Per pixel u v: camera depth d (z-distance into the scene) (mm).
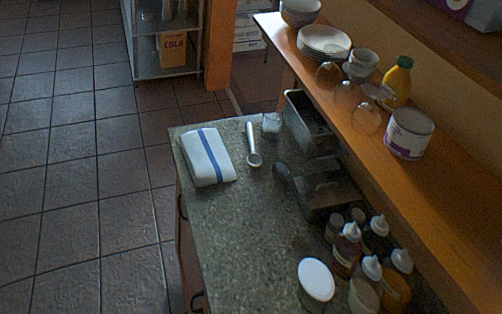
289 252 1225
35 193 2359
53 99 3014
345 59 1195
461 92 915
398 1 773
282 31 1318
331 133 1277
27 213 2259
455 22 711
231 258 1205
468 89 898
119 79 3210
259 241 1248
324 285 1076
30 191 2370
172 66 3198
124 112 2901
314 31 1242
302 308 1116
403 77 963
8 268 2036
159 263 2041
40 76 3237
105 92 3079
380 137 944
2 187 2394
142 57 3299
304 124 1306
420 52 1008
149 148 2631
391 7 753
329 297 1057
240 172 1451
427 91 1002
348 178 1341
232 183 1413
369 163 882
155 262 2045
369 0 802
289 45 1250
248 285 1150
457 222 788
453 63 634
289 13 1279
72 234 2160
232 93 3084
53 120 2835
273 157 1510
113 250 2091
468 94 900
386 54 1124
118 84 3158
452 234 769
